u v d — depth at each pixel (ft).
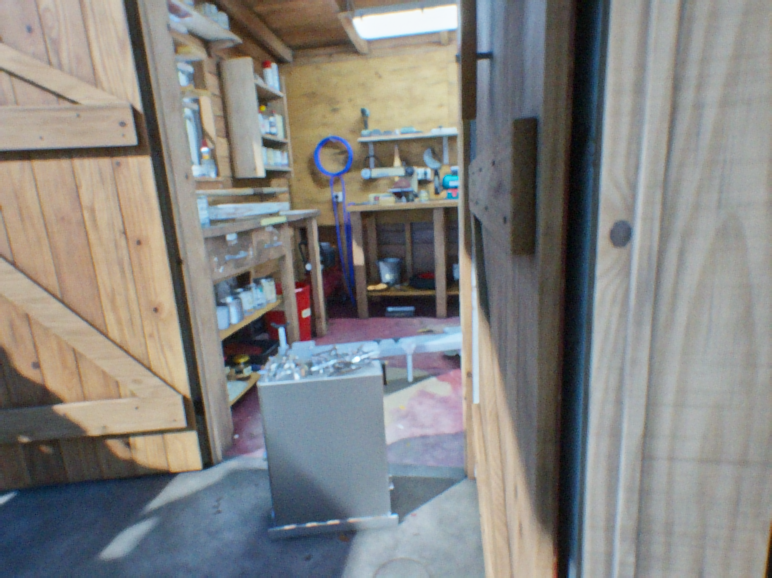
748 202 1.083
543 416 1.390
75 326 4.938
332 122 12.554
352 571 3.952
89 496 5.189
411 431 6.144
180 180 5.049
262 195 11.396
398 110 12.195
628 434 1.220
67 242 4.801
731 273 1.124
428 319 11.303
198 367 5.333
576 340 1.397
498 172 1.631
